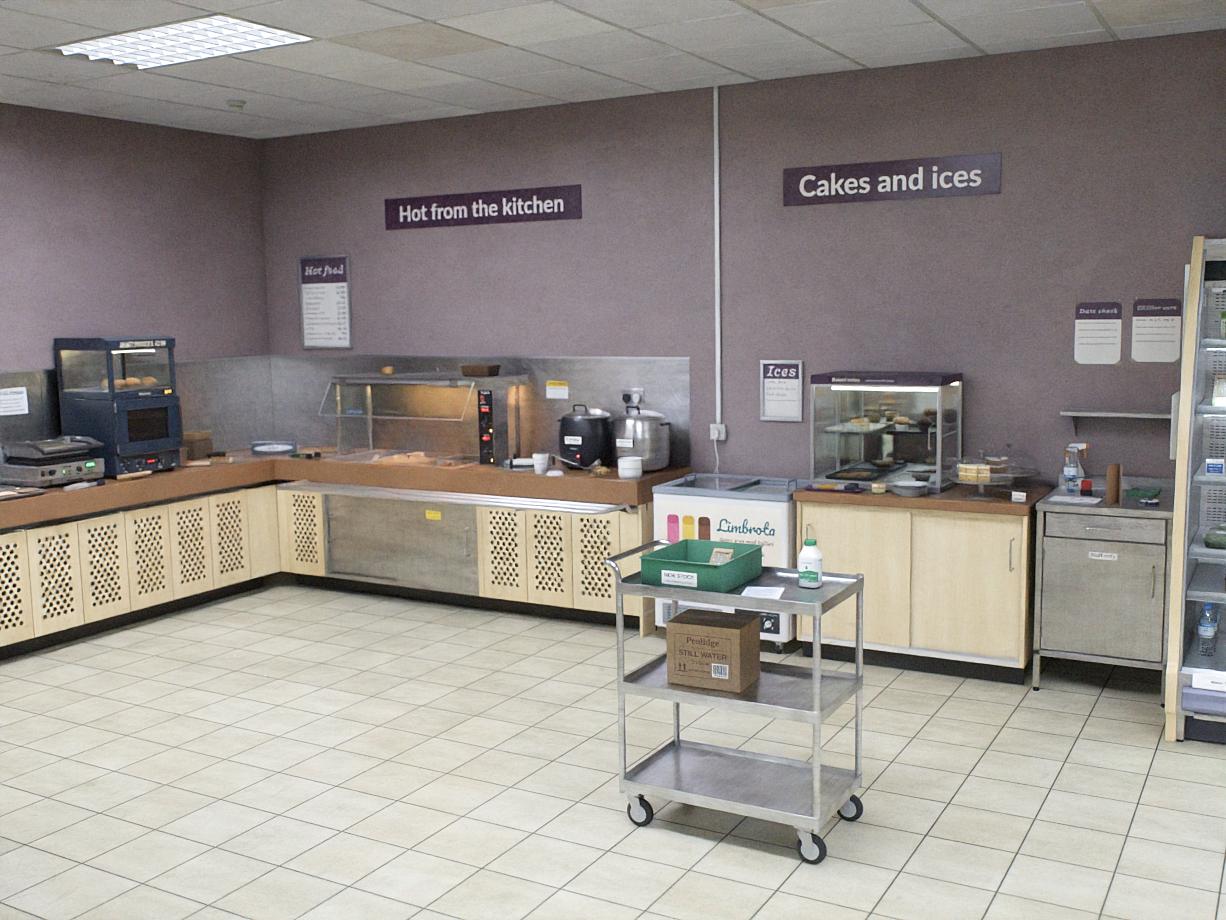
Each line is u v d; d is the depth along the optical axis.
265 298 8.544
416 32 5.249
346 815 4.372
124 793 4.605
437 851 4.069
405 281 7.933
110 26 5.018
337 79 6.317
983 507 5.605
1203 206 5.579
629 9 4.916
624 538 6.623
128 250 7.534
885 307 6.374
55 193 7.076
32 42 5.279
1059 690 5.612
